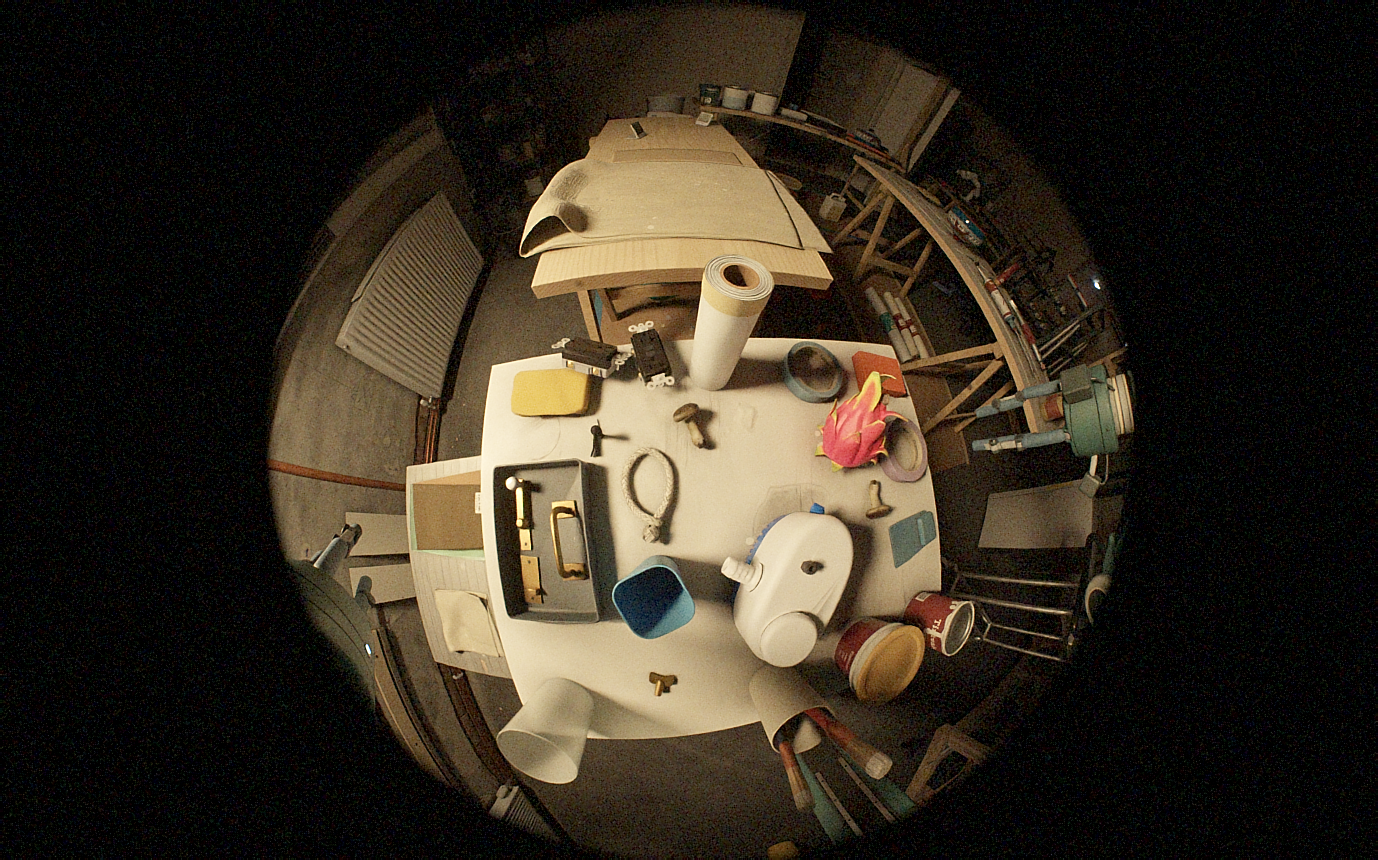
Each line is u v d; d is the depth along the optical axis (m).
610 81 0.997
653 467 0.322
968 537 1.137
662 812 0.498
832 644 0.280
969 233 0.637
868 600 0.302
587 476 0.301
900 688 0.186
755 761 0.689
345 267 0.273
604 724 0.215
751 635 0.198
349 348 0.373
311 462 0.242
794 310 1.195
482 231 1.120
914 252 1.949
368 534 0.436
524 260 1.289
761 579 0.223
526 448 0.308
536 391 0.308
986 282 0.637
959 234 0.699
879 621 0.261
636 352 0.336
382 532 0.500
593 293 1.253
